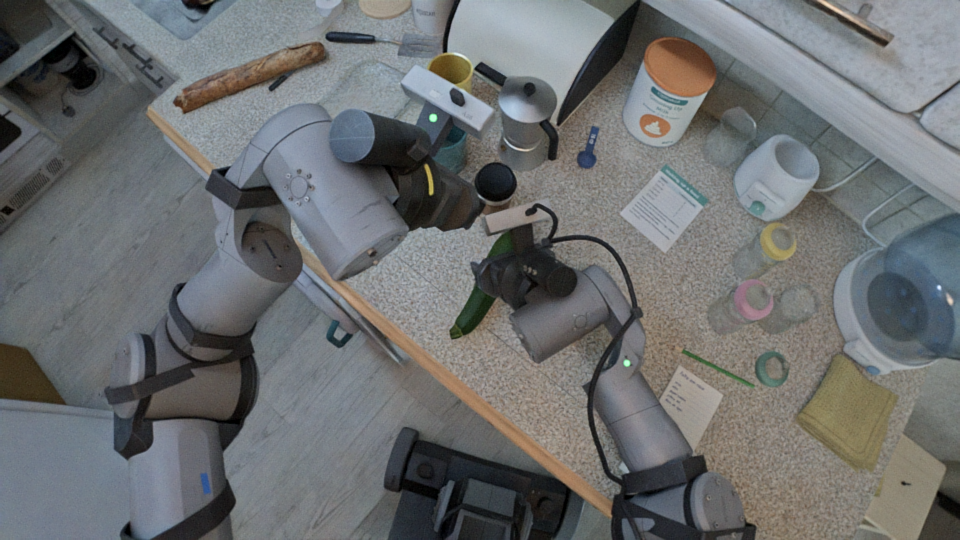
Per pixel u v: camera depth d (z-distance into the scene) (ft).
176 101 3.052
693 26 1.657
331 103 3.116
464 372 2.558
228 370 1.488
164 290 5.859
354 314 3.260
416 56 3.220
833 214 2.826
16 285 5.916
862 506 2.268
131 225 6.169
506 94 2.492
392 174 1.278
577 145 2.984
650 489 1.577
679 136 2.913
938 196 1.442
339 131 1.020
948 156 1.312
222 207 1.171
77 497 3.404
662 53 2.562
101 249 6.064
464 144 2.696
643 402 1.661
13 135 5.439
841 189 2.736
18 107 5.372
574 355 2.576
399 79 3.168
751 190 2.621
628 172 2.921
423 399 5.415
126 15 3.500
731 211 2.834
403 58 3.228
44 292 5.876
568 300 1.776
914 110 1.331
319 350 5.601
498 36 2.868
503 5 2.798
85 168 6.500
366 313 2.697
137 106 6.837
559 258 2.749
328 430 5.313
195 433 1.389
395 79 3.168
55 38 5.293
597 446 1.647
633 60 3.194
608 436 2.440
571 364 2.562
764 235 2.368
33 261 6.029
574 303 1.769
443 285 2.709
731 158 2.955
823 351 2.547
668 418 1.669
